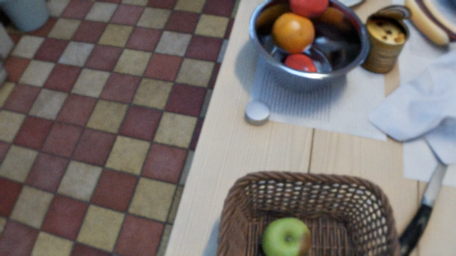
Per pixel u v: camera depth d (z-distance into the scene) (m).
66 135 1.494
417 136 0.577
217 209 0.522
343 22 0.611
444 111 0.533
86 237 1.268
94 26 1.832
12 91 1.629
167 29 1.803
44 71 1.683
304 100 0.618
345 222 0.499
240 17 0.727
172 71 1.659
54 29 1.835
